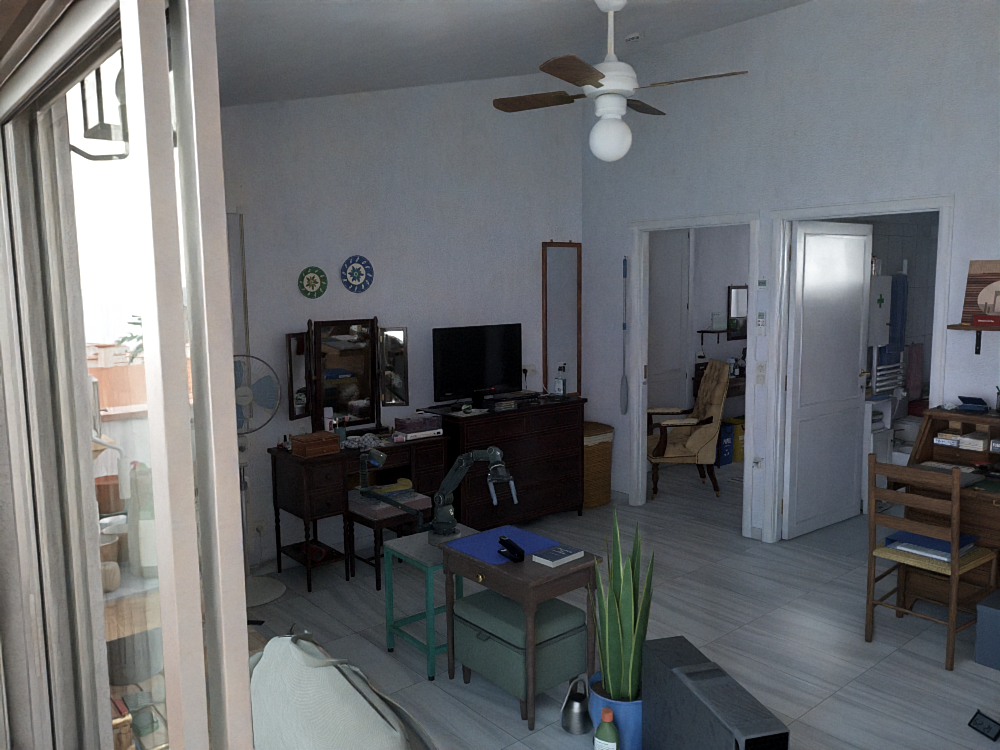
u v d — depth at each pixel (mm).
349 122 4743
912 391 6287
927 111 4138
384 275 4989
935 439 4024
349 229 4803
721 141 5091
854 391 5430
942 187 4113
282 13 2391
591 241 6033
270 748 1358
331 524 4893
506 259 5629
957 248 4083
